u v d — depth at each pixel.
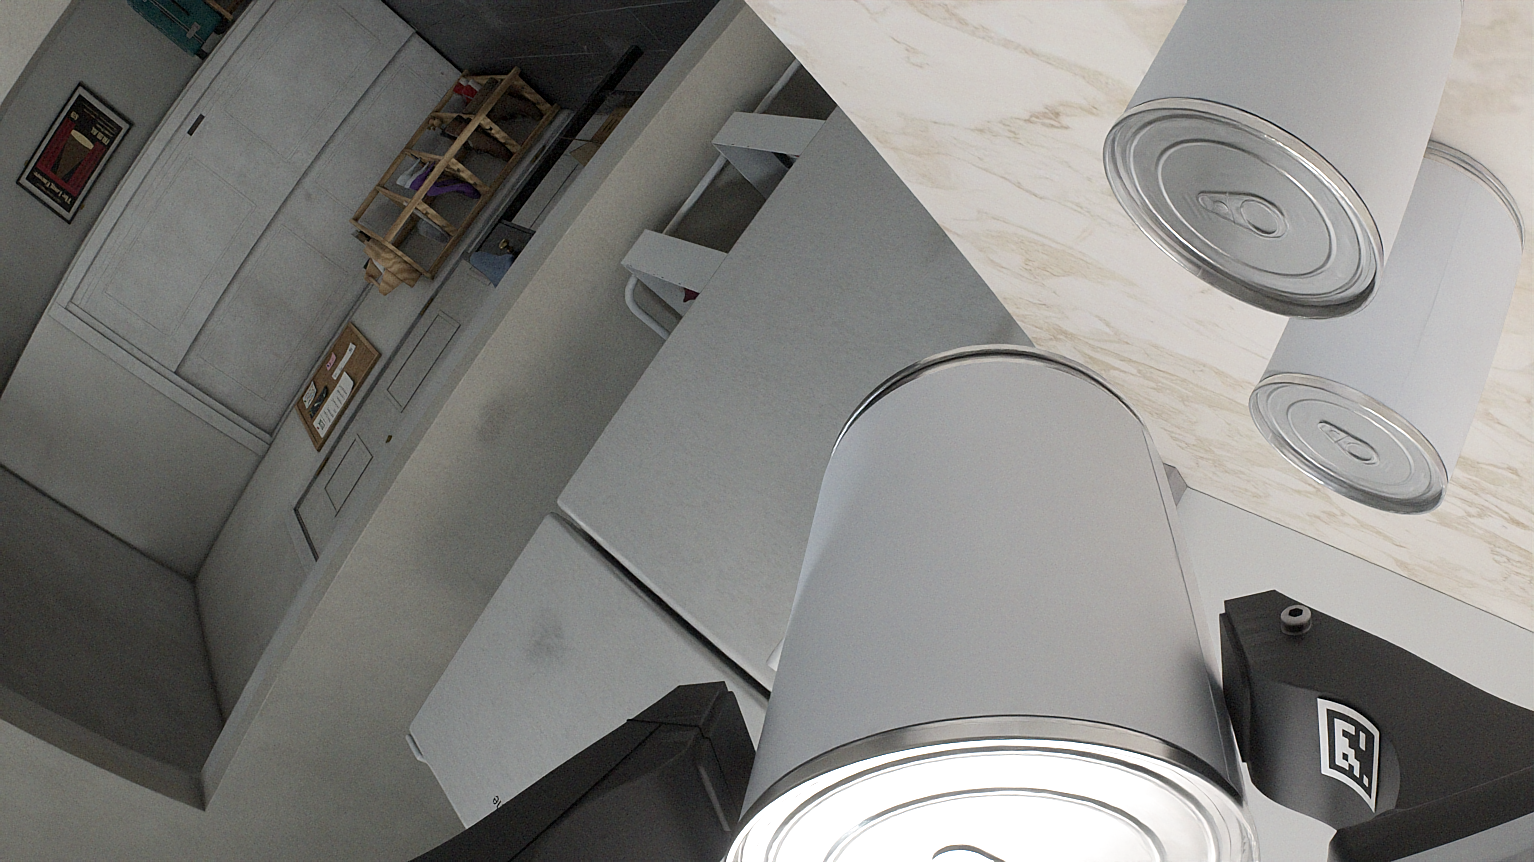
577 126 2.819
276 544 3.668
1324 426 0.290
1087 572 0.137
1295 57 0.189
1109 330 0.625
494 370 1.743
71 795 1.383
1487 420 0.386
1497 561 0.492
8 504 3.217
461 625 1.850
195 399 3.997
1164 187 0.238
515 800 0.129
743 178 1.941
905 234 1.181
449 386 1.729
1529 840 0.054
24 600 2.756
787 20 0.514
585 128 3.751
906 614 0.135
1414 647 0.593
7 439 3.415
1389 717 0.090
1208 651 0.139
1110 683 0.117
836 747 0.119
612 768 0.133
